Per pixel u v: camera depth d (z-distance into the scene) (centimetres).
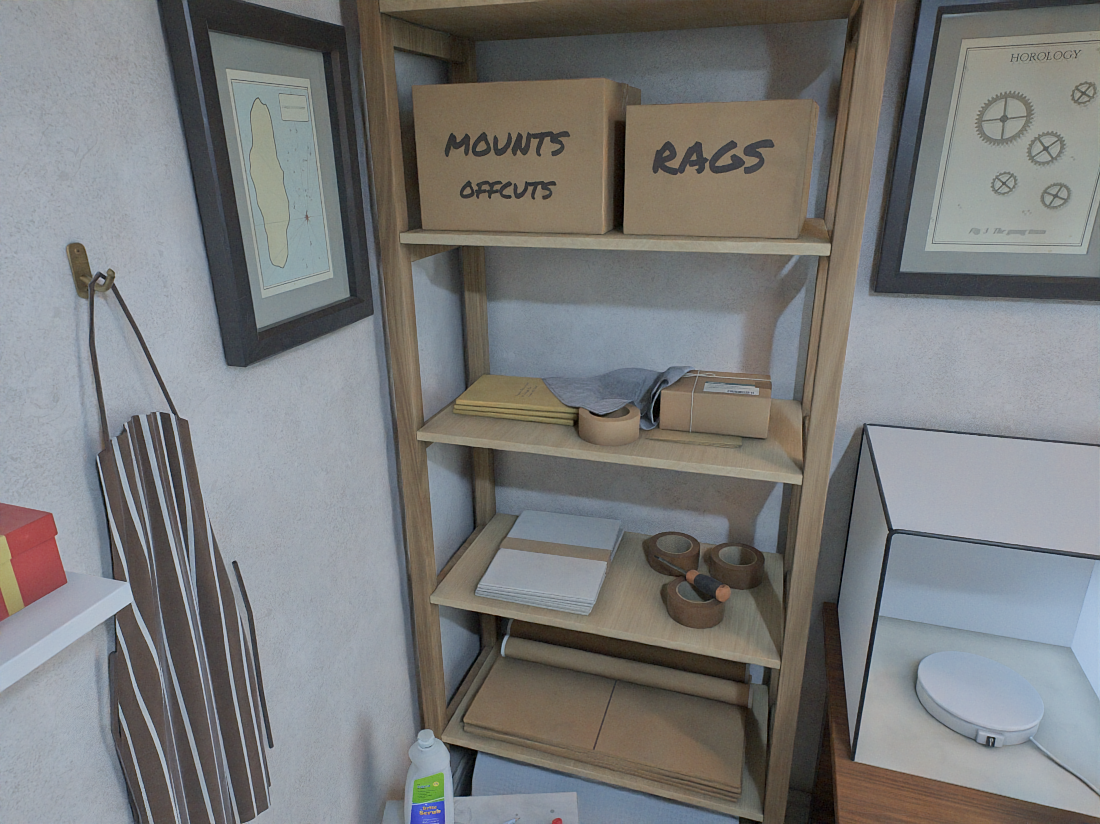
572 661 178.9
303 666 127.1
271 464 113.5
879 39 97.3
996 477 128.5
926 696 138.2
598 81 114.3
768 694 179.5
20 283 73.9
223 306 98.1
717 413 134.7
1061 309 138.0
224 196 93.3
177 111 90.3
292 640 123.3
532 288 168.7
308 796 132.7
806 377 149.6
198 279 95.9
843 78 130.0
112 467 81.8
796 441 134.5
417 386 140.5
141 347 88.4
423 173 128.3
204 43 88.1
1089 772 125.4
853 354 152.0
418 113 124.9
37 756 80.9
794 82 138.6
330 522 130.6
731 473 124.6
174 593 92.6
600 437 133.4
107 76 81.0
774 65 138.6
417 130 126.0
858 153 102.5
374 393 140.8
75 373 80.5
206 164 91.3
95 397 83.1
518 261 167.5
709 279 155.7
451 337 171.8
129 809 93.9
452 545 184.2
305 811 132.3
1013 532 110.8
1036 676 147.2
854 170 103.3
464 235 124.7
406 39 126.4
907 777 124.7
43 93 74.5
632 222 120.8
